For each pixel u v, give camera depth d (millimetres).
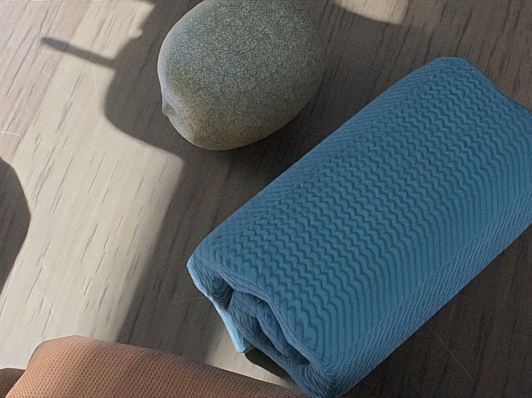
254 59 352
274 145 387
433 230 310
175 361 304
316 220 309
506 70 398
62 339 309
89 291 364
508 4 412
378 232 307
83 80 405
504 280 358
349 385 314
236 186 380
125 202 379
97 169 386
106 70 407
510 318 352
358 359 308
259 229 309
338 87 398
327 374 307
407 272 308
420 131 321
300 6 363
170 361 304
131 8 420
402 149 319
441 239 312
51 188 383
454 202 313
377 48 405
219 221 374
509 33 406
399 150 319
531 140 323
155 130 393
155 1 421
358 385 344
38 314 361
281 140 388
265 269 303
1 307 363
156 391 298
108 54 410
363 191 313
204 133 366
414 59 402
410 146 319
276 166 383
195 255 328
